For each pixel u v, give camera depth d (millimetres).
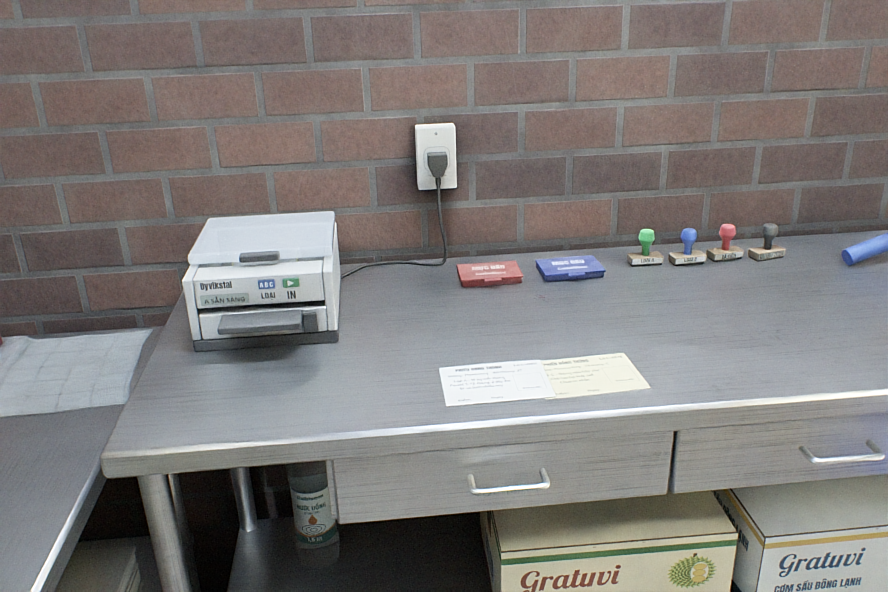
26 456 1141
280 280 1183
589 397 1066
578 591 1350
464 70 1442
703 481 1129
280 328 1161
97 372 1364
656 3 1431
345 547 1643
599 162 1539
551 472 1094
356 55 1411
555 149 1519
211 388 1115
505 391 1082
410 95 1449
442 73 1440
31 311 1537
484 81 1453
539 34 1430
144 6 1343
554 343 1212
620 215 1588
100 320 1560
